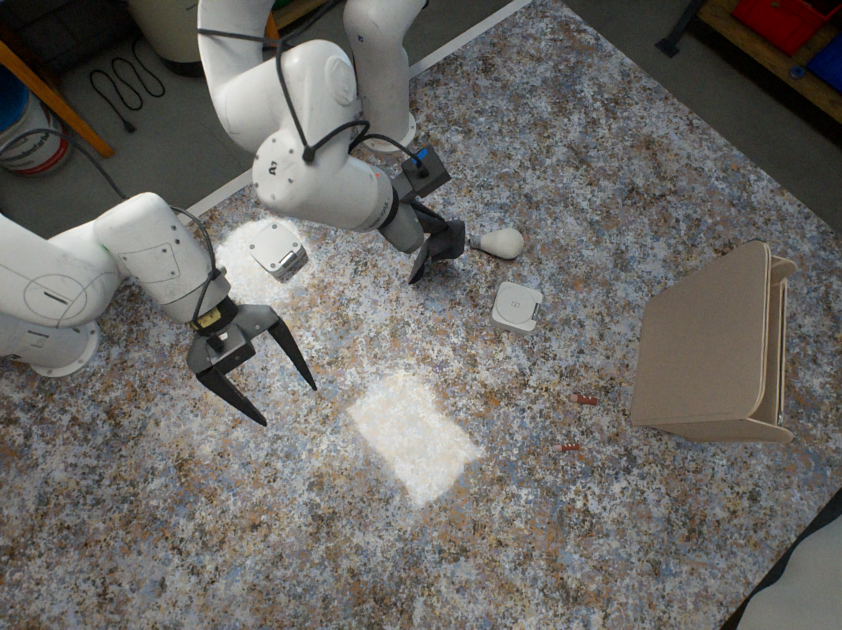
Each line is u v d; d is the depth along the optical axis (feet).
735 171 3.038
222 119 1.361
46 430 2.472
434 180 1.584
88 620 2.209
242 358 1.555
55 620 2.206
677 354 2.222
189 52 5.835
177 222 1.531
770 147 6.062
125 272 1.532
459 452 2.470
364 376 2.587
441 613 2.240
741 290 1.864
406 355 2.627
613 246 2.857
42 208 5.627
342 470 2.433
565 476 2.441
